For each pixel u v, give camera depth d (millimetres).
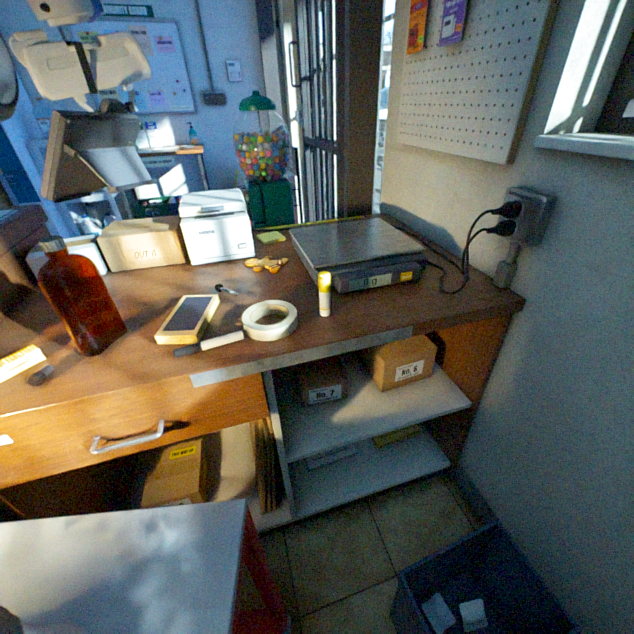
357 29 950
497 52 650
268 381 654
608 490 632
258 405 658
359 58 991
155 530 424
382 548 1014
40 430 531
